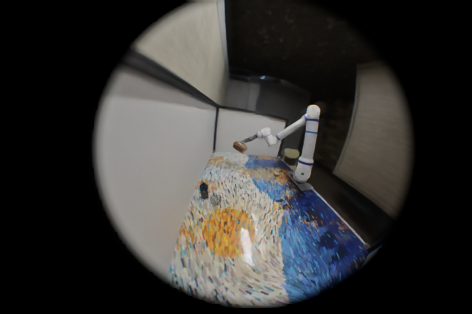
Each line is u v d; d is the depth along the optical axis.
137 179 0.154
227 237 0.401
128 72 0.071
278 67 1.935
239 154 1.665
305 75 1.940
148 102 0.172
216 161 1.261
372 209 1.154
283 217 0.597
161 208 0.245
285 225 0.528
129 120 0.119
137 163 0.159
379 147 0.670
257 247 0.369
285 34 0.841
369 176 0.769
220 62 1.063
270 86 3.363
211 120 1.144
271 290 0.146
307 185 1.010
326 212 0.631
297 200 0.789
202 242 0.331
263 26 0.756
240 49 1.407
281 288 0.151
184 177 0.503
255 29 0.835
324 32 0.552
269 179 1.086
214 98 1.336
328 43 0.707
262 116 1.557
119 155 0.098
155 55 0.157
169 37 0.160
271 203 0.730
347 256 0.219
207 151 1.139
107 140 0.065
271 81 3.293
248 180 1.001
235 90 2.597
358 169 0.962
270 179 1.089
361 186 0.857
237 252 0.327
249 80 3.151
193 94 0.434
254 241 0.404
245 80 3.298
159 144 0.264
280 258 0.307
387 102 0.490
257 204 0.700
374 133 0.744
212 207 0.583
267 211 0.643
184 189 0.494
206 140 1.032
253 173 1.157
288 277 0.201
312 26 0.539
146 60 0.089
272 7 0.410
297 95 3.695
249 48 1.356
